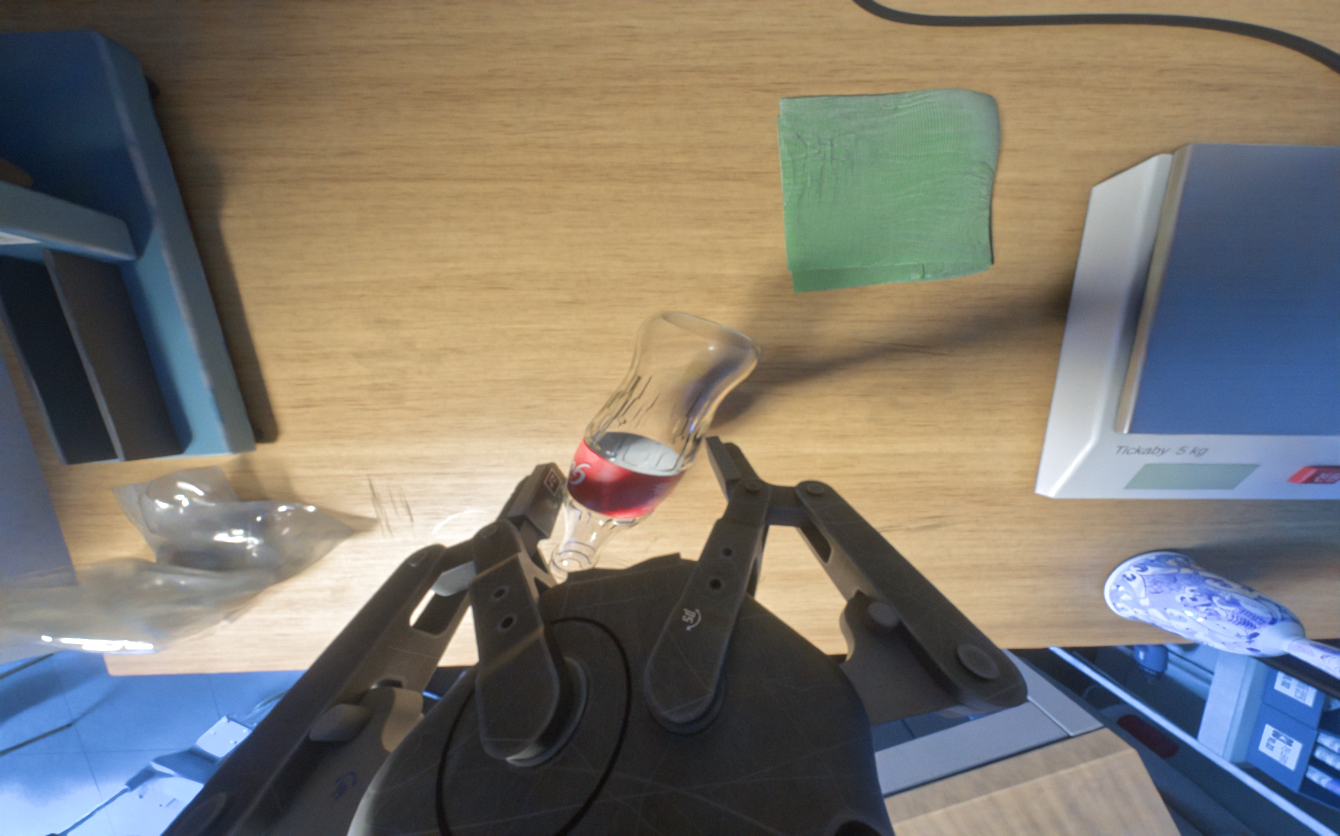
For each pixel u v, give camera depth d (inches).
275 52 6.25
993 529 8.04
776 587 8.16
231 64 6.27
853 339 7.28
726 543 2.75
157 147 6.13
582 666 2.14
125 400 6.03
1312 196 5.53
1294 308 5.81
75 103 5.71
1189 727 39.28
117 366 5.98
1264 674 27.14
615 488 4.19
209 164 6.52
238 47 6.23
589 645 2.26
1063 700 9.90
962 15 6.25
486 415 7.37
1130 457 6.73
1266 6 6.46
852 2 6.32
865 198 6.66
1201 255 5.64
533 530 3.99
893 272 6.94
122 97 5.78
